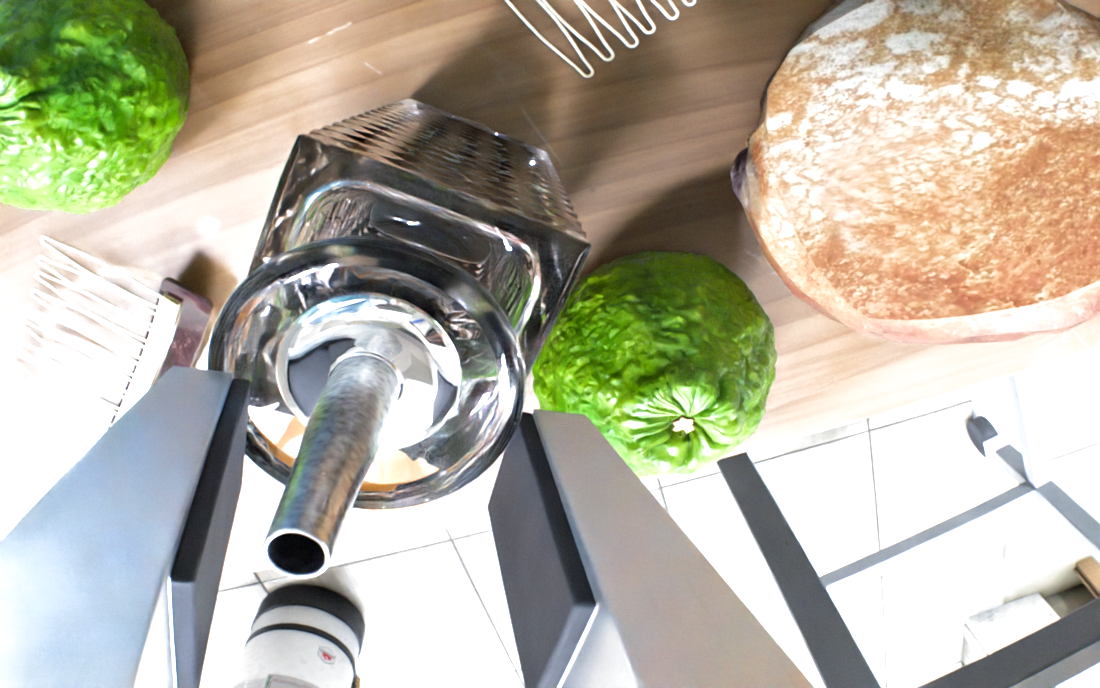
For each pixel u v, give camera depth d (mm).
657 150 206
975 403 1104
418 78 195
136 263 212
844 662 418
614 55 194
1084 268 137
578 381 175
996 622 1272
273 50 189
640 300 176
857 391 242
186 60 170
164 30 161
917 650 1340
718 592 65
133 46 147
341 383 74
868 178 159
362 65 192
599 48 193
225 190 204
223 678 1283
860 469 1145
